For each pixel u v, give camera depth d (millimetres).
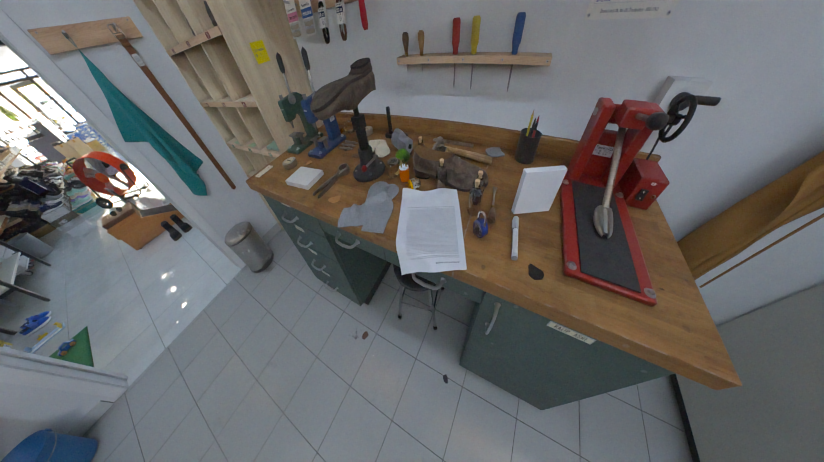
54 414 1000
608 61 538
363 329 1377
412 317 1393
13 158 3752
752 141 475
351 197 741
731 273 668
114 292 1866
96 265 2193
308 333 1396
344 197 746
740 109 457
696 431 768
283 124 1085
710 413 739
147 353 1414
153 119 1120
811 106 399
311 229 955
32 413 934
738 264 589
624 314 386
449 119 904
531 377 745
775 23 368
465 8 632
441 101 870
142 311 1672
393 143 893
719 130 497
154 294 1783
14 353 890
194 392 1215
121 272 2049
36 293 1836
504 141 819
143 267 2052
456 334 1288
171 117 1189
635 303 396
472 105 816
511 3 570
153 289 1825
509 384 906
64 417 1035
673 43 457
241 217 1746
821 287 544
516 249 500
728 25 400
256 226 1894
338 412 1093
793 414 539
